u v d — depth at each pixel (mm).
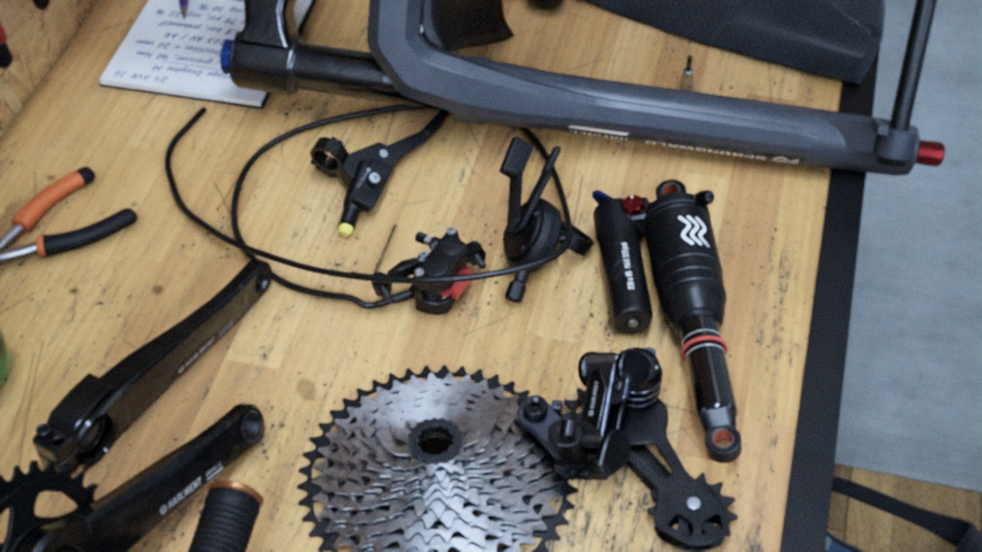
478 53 1212
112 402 917
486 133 1143
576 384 968
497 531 876
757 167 1112
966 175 1487
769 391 962
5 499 784
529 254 1005
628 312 976
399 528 892
